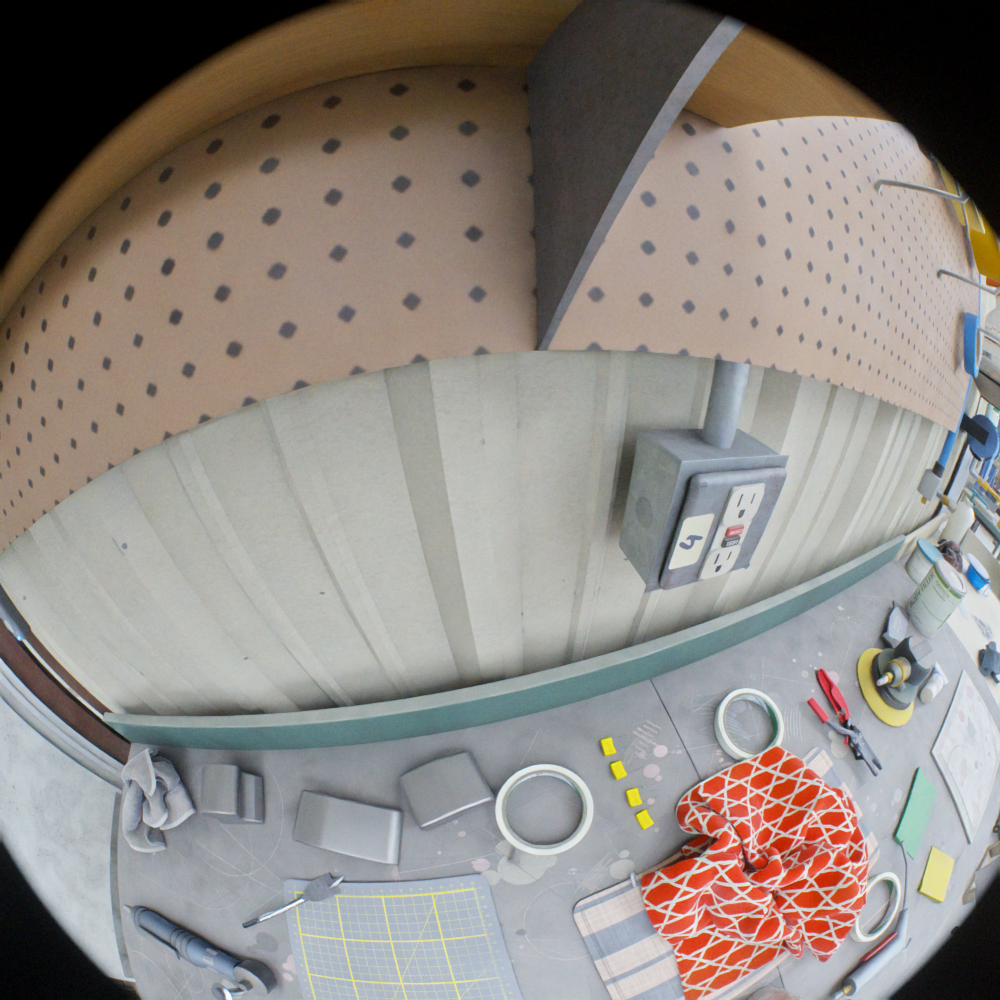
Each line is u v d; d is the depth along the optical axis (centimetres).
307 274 8.8
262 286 8.5
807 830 20.0
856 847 15.2
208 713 35.6
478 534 24.3
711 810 25.9
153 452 15.4
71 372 5.6
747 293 12.3
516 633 35.6
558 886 22.7
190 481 17.4
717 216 9.4
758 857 18.0
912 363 16.0
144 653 25.8
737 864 17.4
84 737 54.1
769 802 24.5
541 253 9.9
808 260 10.6
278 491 20.6
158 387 9.0
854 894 9.3
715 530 20.3
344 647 32.3
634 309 12.5
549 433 23.1
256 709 32.7
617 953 16.3
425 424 19.0
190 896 14.5
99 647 23.0
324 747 33.5
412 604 30.6
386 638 32.4
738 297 12.4
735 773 27.8
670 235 10.2
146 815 18.4
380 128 5.4
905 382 17.6
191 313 7.8
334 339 10.9
